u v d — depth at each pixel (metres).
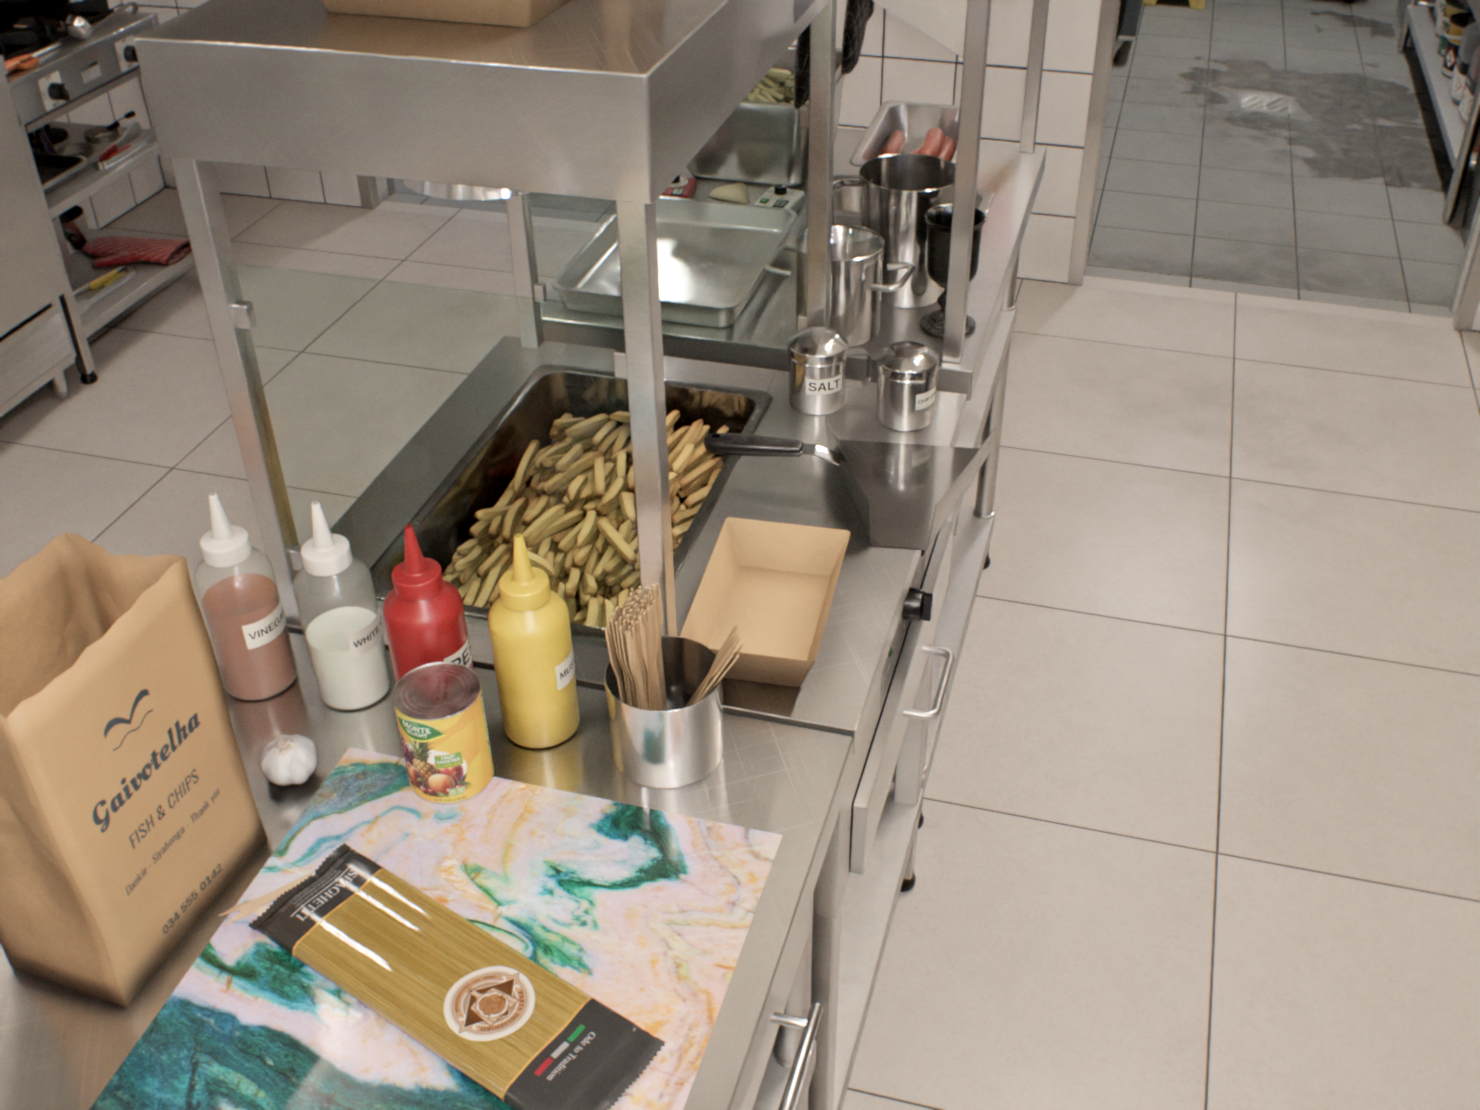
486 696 1.419
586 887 1.221
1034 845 2.463
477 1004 1.101
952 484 1.610
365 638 1.365
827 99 1.689
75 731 1.013
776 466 1.752
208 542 1.338
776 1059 1.589
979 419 2.425
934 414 1.848
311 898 1.186
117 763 1.063
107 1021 1.114
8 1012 1.121
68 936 1.101
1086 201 4.057
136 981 1.132
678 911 1.200
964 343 2.002
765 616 1.517
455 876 1.232
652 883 1.224
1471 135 4.387
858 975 2.004
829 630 1.498
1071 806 2.536
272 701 1.415
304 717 1.396
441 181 1.162
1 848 1.074
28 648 1.113
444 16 1.179
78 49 3.536
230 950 1.169
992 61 3.912
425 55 1.110
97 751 1.041
